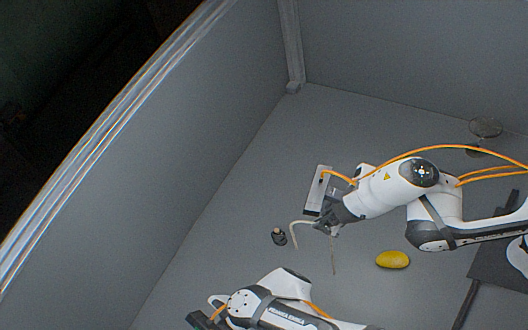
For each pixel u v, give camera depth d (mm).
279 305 1035
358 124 1944
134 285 1607
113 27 2144
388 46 1694
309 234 1792
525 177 1863
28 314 1184
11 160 1833
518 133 1925
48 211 1043
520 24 1427
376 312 1698
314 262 1758
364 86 1943
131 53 2349
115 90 2382
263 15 1547
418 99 1921
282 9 1607
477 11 1431
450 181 1070
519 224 1024
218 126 1645
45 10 1752
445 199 1061
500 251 1738
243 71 1617
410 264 1753
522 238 1610
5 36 1653
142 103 1165
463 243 1074
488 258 1729
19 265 1029
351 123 1946
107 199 1289
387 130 1934
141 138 1302
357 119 1952
